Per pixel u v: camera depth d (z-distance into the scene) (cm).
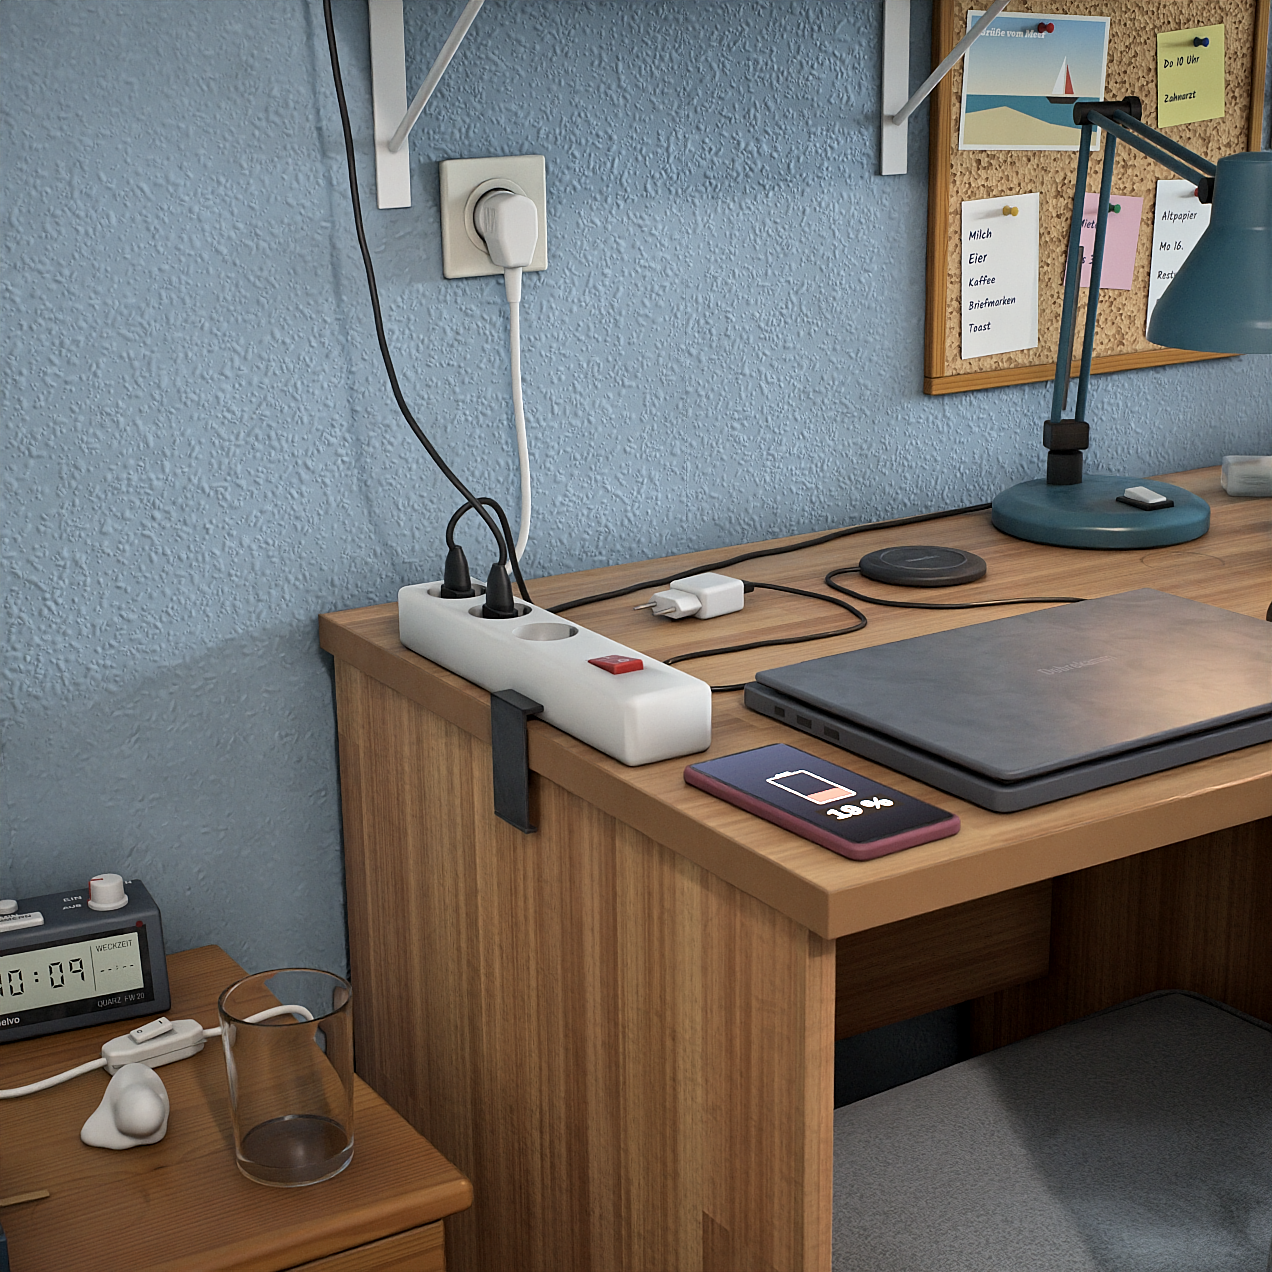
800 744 124.8
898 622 148.5
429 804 143.2
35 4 134.2
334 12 144.4
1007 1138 136.5
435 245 152.0
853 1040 190.1
